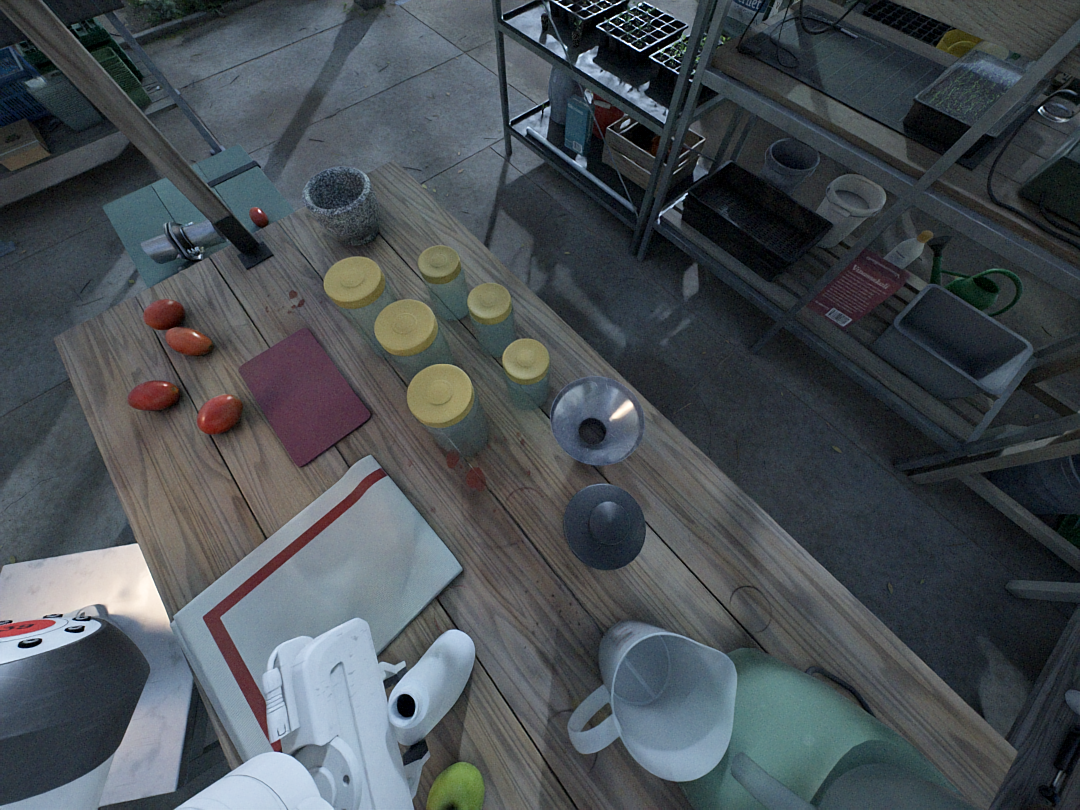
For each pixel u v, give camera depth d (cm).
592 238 191.2
